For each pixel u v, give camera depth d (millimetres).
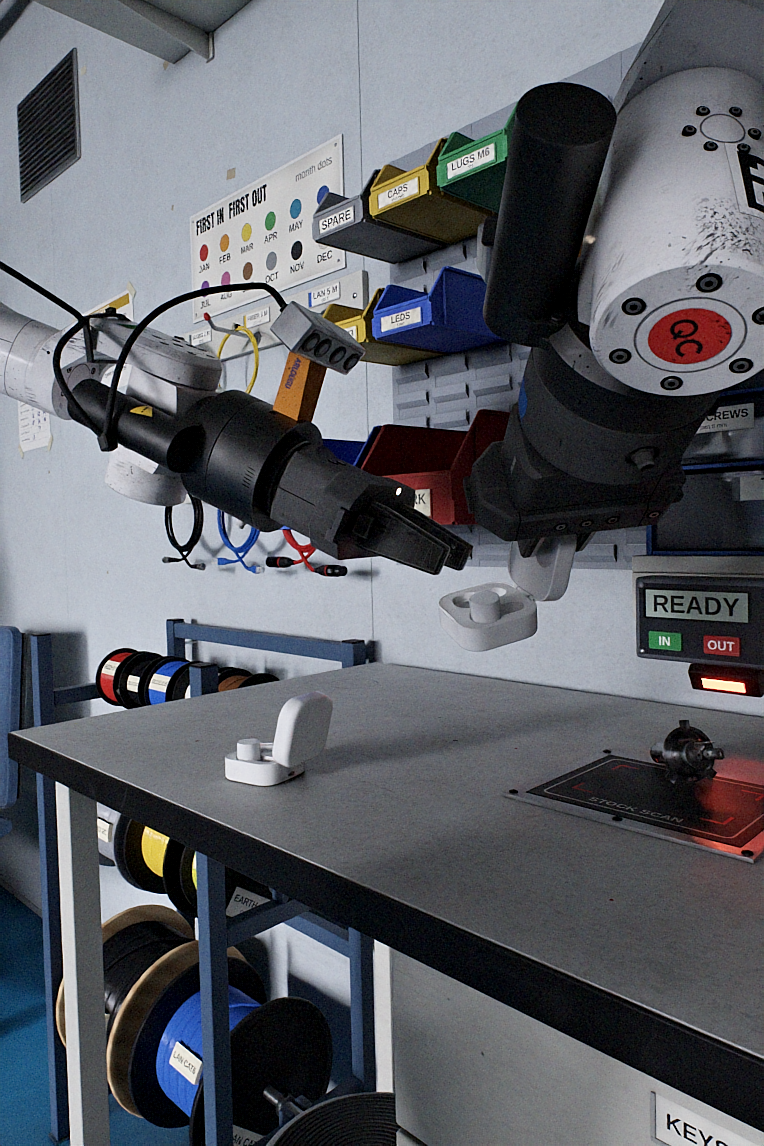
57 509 2096
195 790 632
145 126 1692
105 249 1843
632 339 271
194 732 817
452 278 963
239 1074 1179
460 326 975
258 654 1492
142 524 1780
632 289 252
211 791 629
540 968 369
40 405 616
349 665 1227
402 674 1116
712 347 267
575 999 356
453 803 588
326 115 1291
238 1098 1176
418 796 606
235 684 1187
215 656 1595
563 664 1023
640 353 276
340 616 1323
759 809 552
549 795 591
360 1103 972
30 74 2089
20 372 602
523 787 612
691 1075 319
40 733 829
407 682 1057
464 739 765
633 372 285
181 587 1675
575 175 271
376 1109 961
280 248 1384
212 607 1595
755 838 503
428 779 646
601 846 503
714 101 271
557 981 363
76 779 720
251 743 655
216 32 1495
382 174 1003
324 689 1023
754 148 262
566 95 273
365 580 1277
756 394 687
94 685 1481
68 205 1967
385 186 973
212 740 784
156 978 1337
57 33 1967
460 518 824
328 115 1288
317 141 1310
